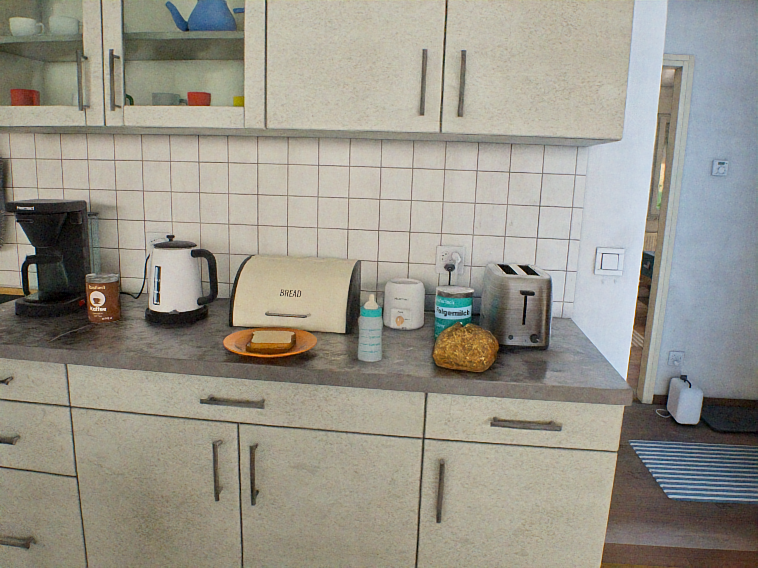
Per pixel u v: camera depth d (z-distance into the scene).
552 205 1.737
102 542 1.471
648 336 3.399
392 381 1.253
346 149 1.771
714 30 3.007
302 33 1.390
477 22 1.342
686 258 3.255
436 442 1.312
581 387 1.210
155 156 1.841
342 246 1.831
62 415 1.409
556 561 1.338
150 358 1.306
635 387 3.697
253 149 1.803
